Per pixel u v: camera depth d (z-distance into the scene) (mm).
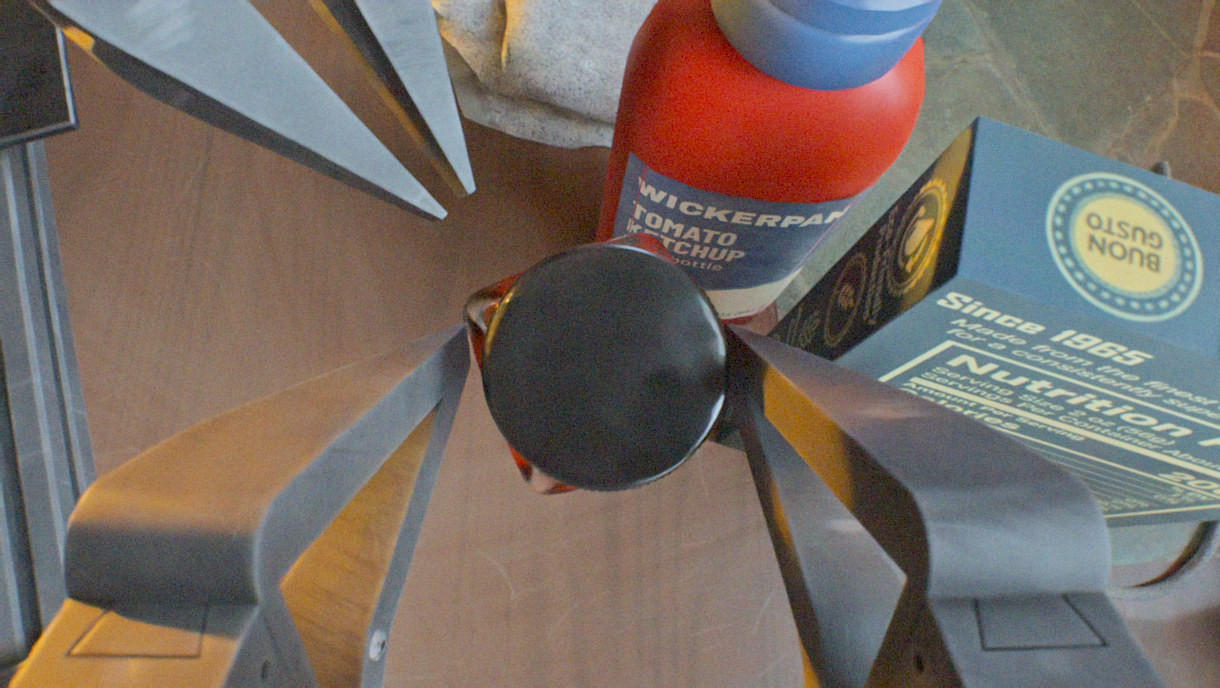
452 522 288
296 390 101
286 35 349
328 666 99
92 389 290
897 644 79
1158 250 133
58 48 294
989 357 154
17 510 250
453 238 325
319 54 347
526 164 340
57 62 292
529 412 123
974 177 134
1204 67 400
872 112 173
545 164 341
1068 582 73
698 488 302
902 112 178
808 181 193
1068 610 71
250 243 315
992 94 379
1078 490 75
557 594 284
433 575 281
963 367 163
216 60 103
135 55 97
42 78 289
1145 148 378
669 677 278
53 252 298
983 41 389
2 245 273
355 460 92
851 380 109
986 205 132
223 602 70
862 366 180
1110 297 129
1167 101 390
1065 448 192
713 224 220
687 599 288
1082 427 175
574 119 337
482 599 280
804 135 177
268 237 317
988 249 129
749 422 131
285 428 89
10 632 234
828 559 109
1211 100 394
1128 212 135
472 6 323
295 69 109
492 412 124
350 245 319
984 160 135
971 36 389
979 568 72
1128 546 311
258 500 72
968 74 381
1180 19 410
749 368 129
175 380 294
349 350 305
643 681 277
